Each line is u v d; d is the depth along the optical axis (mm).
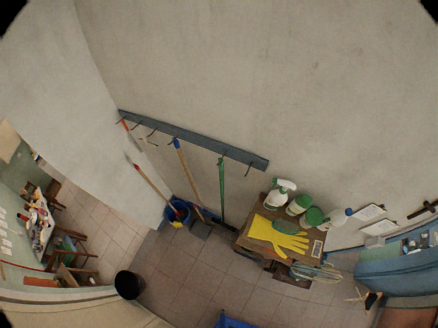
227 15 224
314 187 563
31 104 267
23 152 1301
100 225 1925
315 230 681
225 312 1437
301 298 1463
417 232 336
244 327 1181
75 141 581
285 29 207
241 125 494
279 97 350
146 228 1950
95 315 677
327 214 610
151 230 1939
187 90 463
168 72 424
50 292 461
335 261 1654
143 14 253
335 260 1661
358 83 212
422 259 484
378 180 354
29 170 1525
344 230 711
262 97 374
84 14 231
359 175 392
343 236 774
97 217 1984
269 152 536
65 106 450
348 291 1391
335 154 393
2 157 721
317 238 660
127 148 985
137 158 1122
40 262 877
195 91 454
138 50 375
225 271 1702
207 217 2039
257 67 310
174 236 1911
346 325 1099
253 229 697
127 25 291
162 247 1834
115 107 752
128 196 1162
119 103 710
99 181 833
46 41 181
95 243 1778
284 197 608
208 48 313
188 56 351
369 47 140
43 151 407
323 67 234
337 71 223
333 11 128
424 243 796
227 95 419
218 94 429
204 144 650
